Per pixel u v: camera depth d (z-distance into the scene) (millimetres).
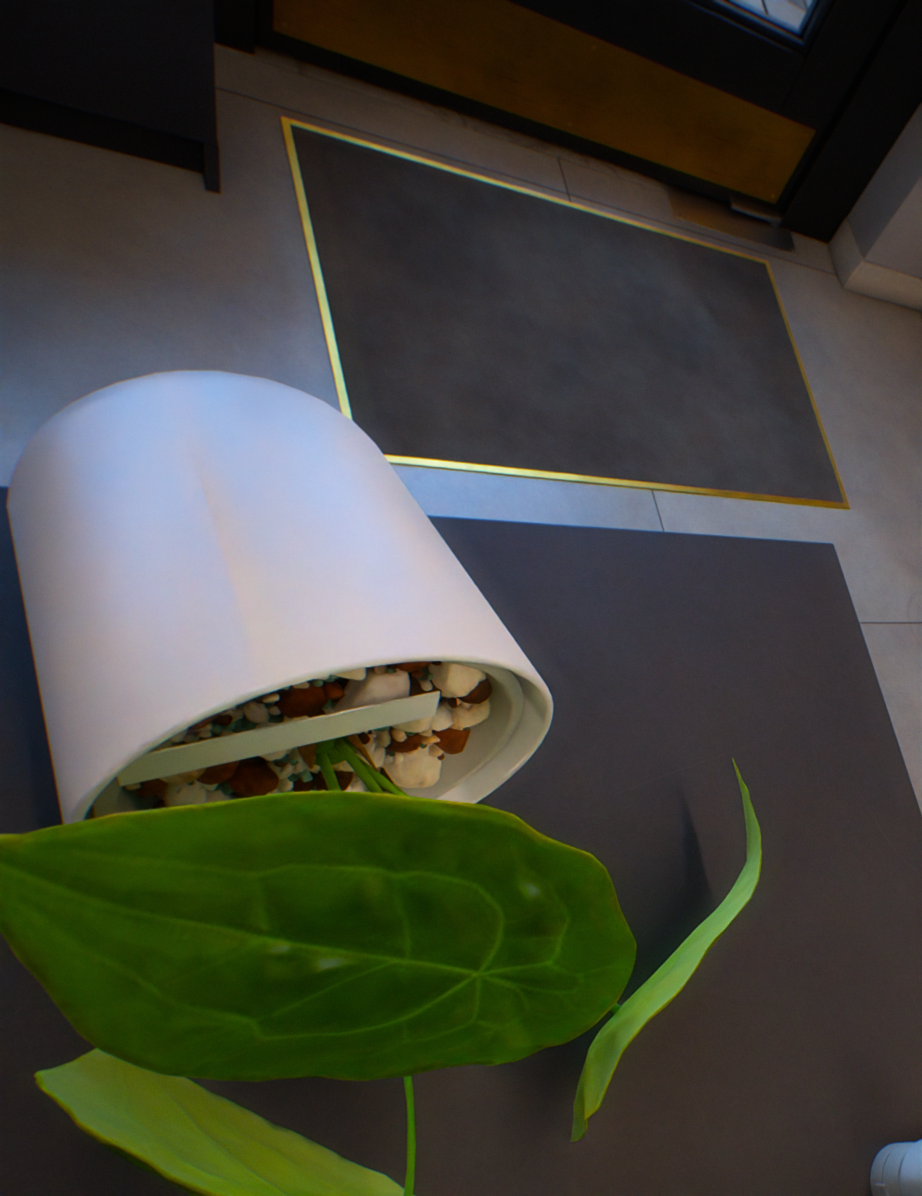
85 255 1101
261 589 201
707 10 1461
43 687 211
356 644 203
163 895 129
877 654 1637
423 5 1338
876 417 1874
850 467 1773
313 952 152
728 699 415
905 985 416
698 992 358
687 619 417
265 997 152
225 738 209
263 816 129
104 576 202
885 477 1824
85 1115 165
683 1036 348
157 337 1115
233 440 221
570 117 1564
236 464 217
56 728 203
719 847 386
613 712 379
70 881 123
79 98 1071
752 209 1836
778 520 1612
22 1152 237
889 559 1745
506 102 1508
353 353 1252
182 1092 231
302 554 210
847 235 1923
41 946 125
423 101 1477
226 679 190
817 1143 365
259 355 1180
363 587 213
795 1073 370
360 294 1289
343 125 1377
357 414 1224
